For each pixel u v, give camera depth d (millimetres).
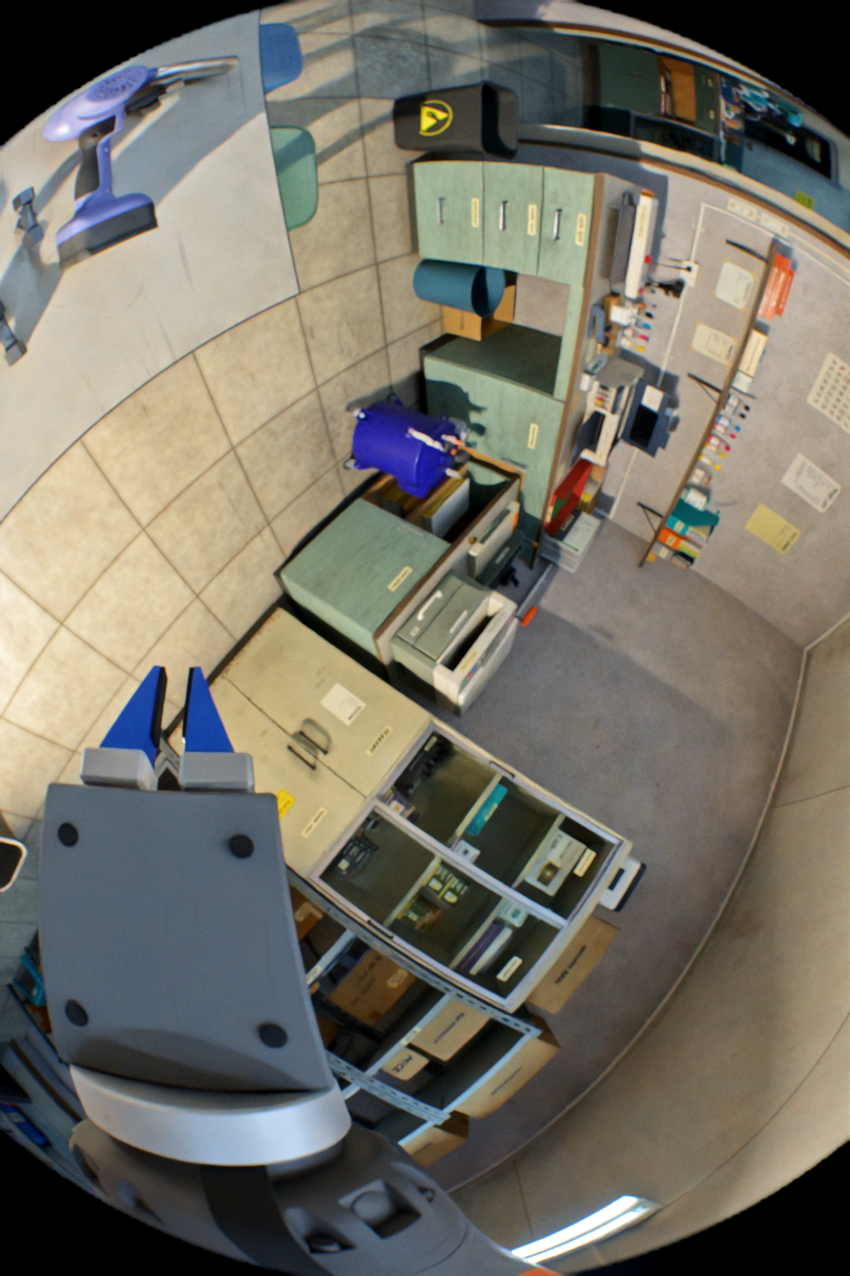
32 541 773
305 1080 52
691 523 1947
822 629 1890
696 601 2288
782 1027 580
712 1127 372
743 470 1663
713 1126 374
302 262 951
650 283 1196
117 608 1163
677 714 1993
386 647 1643
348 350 1386
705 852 1654
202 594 1493
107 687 1254
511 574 2160
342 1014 1393
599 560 2436
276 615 1811
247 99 108
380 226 1037
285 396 1298
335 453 1702
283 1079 50
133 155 98
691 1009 1129
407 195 982
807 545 1646
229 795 99
